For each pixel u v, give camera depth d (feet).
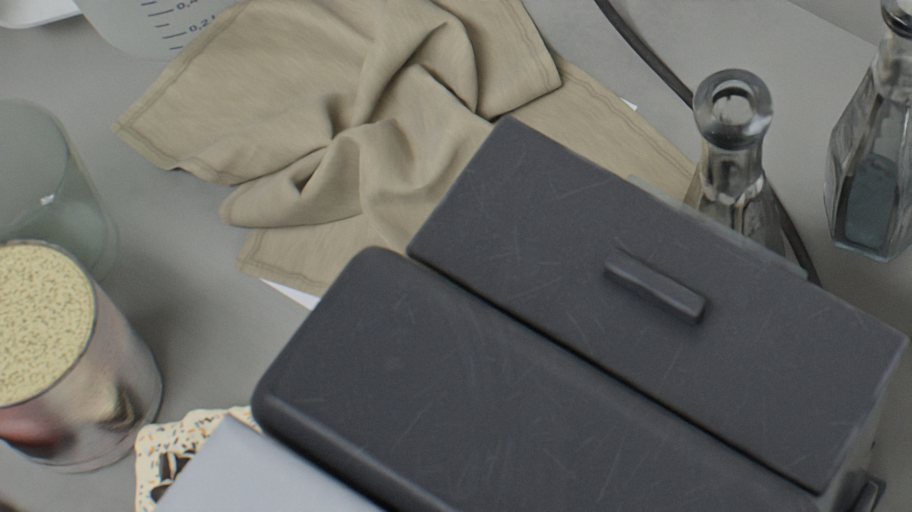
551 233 2.044
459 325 1.902
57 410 2.424
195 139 2.940
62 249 2.457
